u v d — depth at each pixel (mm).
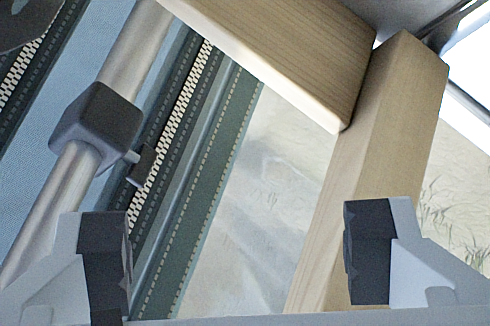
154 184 685
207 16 654
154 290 655
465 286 214
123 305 238
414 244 228
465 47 730
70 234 236
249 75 778
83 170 607
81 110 610
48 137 655
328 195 656
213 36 663
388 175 649
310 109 686
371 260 233
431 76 712
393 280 235
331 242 615
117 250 231
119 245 232
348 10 732
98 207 655
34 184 635
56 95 672
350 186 638
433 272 220
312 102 681
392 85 685
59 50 689
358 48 723
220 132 738
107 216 241
